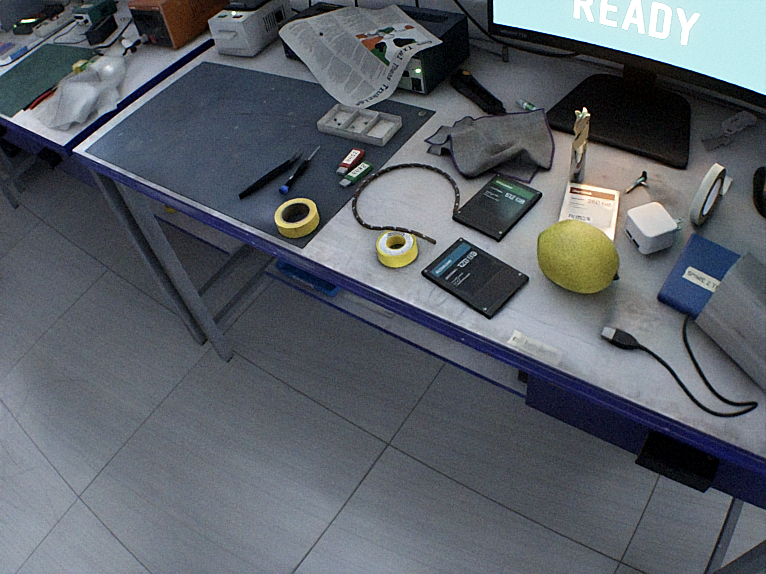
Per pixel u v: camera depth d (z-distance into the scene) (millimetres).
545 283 620
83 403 1513
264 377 1500
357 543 1172
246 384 1492
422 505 1212
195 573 1155
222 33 1079
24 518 1271
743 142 735
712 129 762
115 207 1192
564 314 589
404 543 1158
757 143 730
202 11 1212
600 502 1146
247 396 1466
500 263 640
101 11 1476
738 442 458
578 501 1158
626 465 1191
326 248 705
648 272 608
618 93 825
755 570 666
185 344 1612
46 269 1941
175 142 927
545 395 679
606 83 847
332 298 1439
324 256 696
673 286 573
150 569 1166
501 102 843
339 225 729
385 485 1257
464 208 707
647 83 792
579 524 1122
